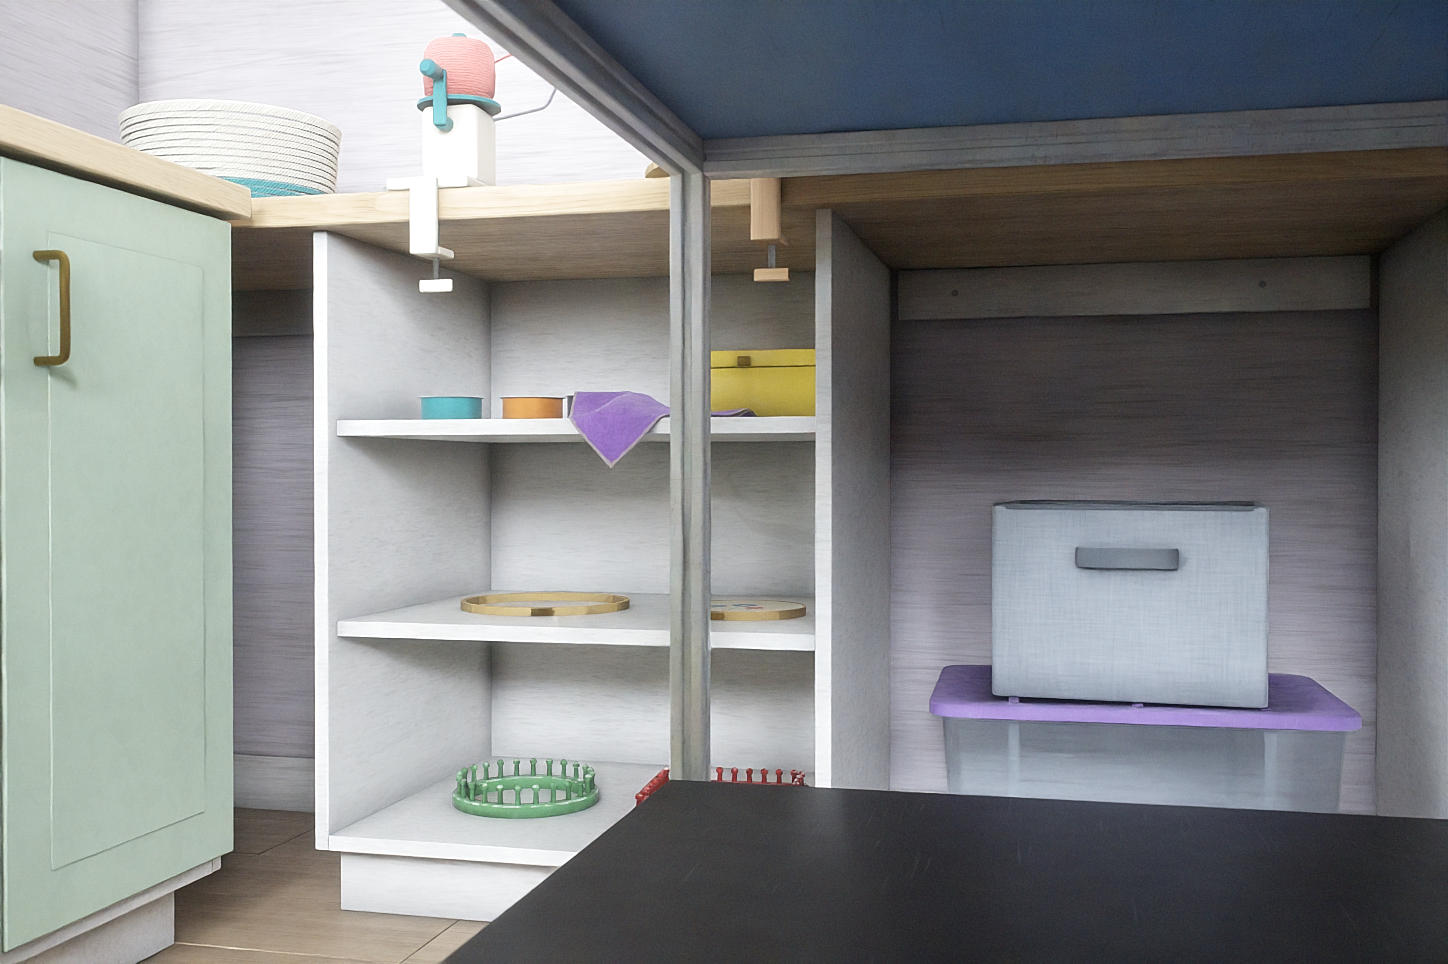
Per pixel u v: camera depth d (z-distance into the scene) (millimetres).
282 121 1892
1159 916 1007
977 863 1143
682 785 1424
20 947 1320
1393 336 1799
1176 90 1253
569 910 1020
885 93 1263
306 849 2057
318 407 1703
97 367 1391
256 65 2297
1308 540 1929
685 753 1458
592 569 2139
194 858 1549
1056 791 2013
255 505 2307
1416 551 1672
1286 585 1937
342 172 2263
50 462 1328
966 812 1313
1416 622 1671
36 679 1313
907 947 942
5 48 2057
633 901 1042
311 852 2041
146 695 1466
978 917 1005
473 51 1684
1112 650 1622
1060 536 1638
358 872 1765
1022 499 2019
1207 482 1959
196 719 1549
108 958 1532
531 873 1711
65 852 1349
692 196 1441
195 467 1546
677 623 1450
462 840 1684
